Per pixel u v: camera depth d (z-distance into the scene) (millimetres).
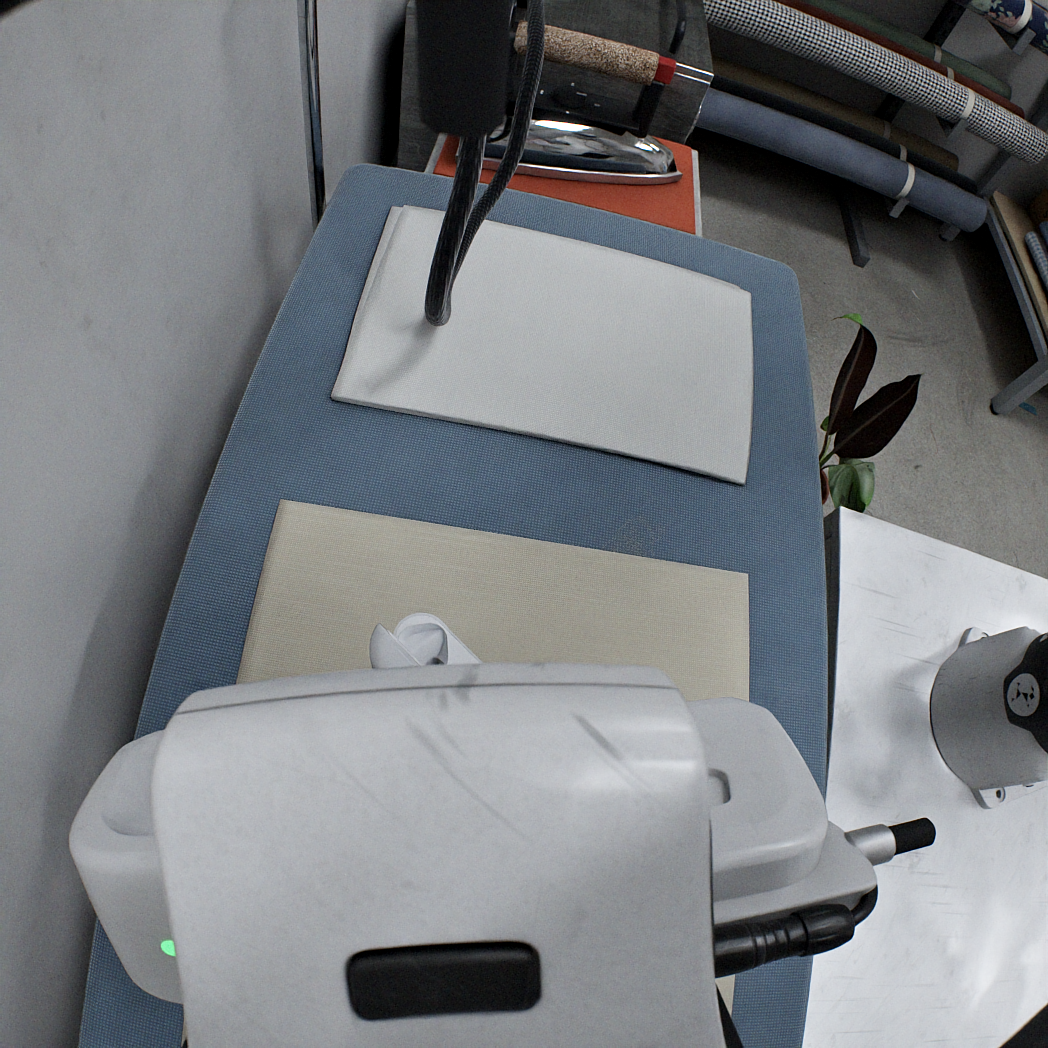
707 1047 70
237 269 501
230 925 64
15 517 282
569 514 424
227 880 64
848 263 1938
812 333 1768
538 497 424
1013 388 1710
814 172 2121
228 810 64
